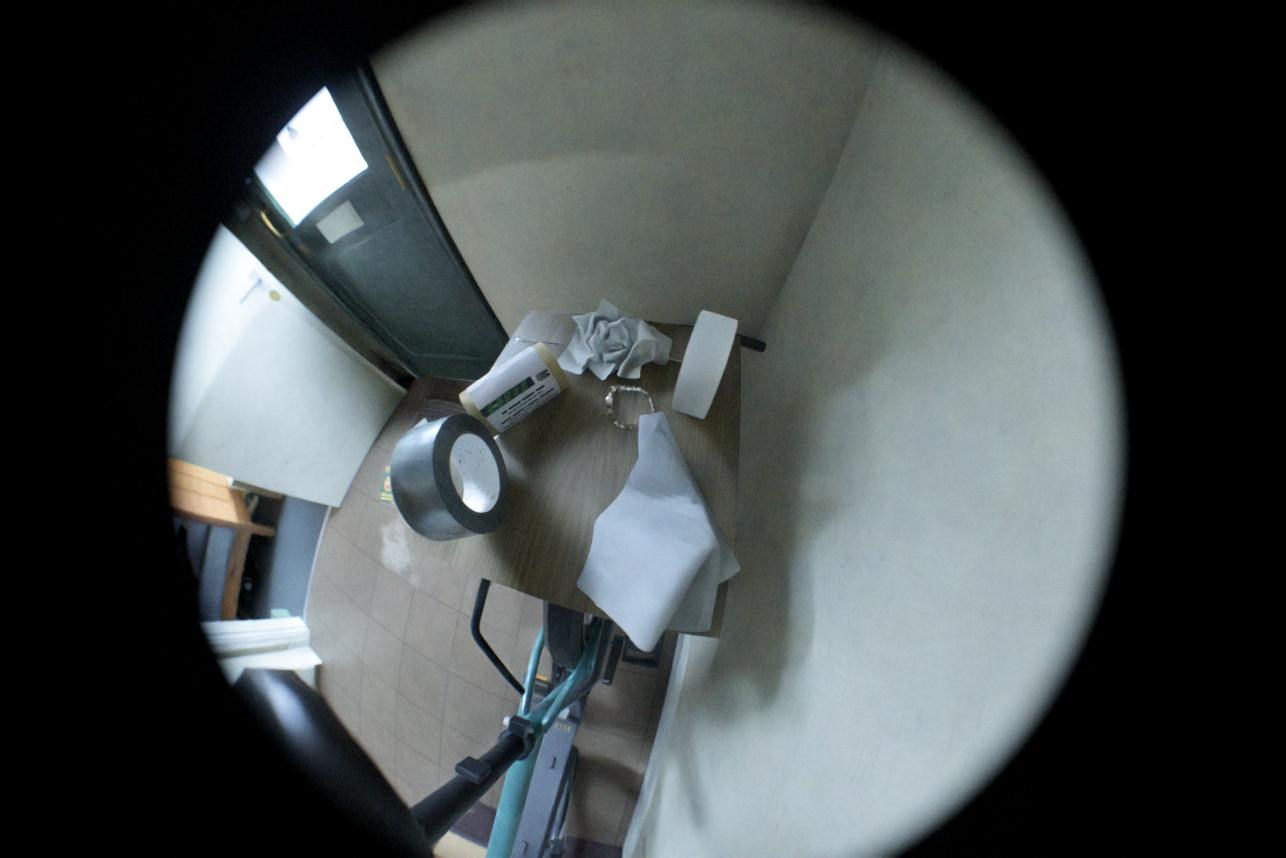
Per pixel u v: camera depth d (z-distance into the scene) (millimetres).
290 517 856
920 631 102
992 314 77
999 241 56
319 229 317
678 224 412
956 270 99
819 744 128
